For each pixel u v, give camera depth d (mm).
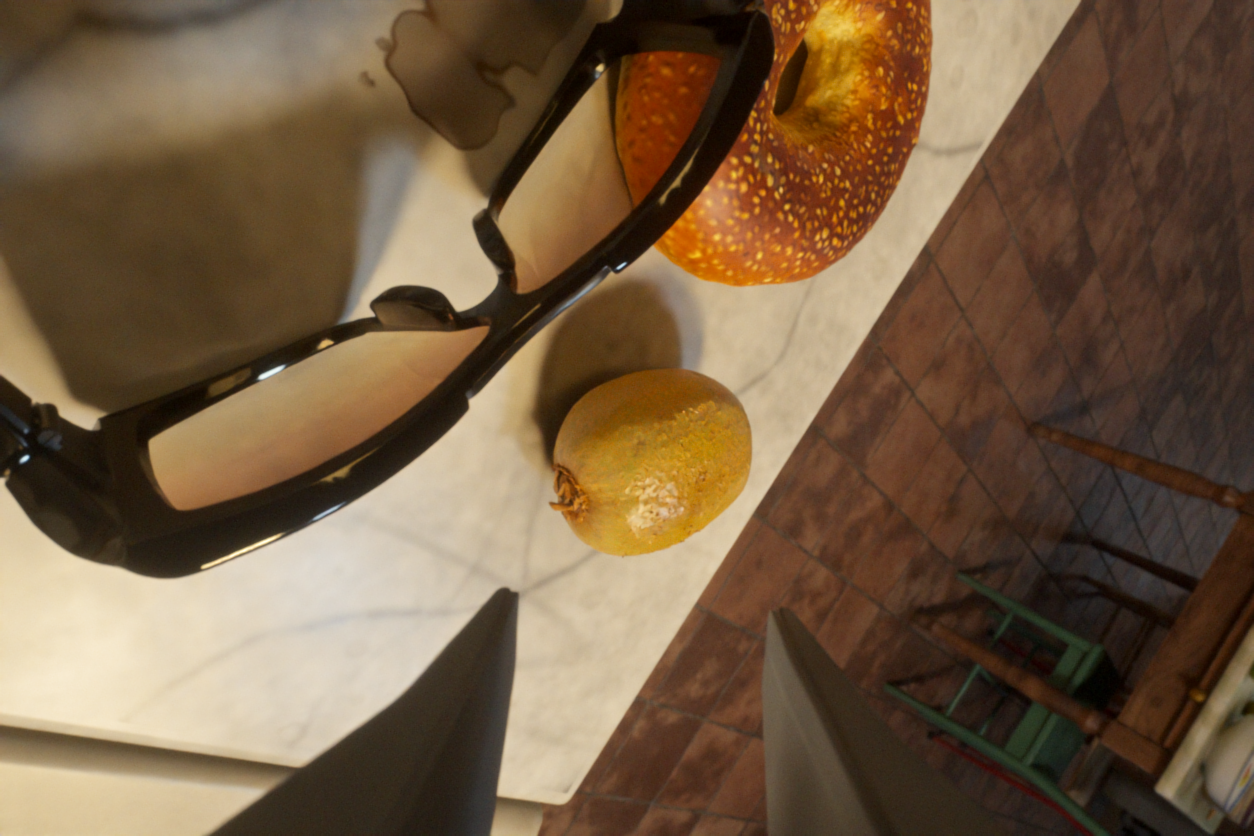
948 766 3132
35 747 158
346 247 159
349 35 146
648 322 214
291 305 156
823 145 195
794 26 175
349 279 161
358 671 197
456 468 193
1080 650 2226
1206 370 3336
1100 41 1931
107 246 135
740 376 244
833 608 2128
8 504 139
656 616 261
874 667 2405
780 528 1838
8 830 159
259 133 142
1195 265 2835
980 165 1809
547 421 205
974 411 2212
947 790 65
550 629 233
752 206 181
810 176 190
